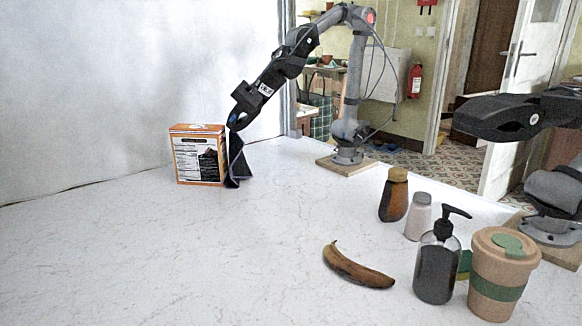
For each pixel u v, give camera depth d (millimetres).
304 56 917
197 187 1039
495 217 860
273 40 1348
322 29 935
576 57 2350
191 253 739
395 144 3568
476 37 4748
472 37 4766
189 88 1187
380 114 3702
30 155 945
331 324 560
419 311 583
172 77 1137
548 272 669
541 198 727
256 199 963
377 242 768
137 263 710
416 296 615
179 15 1096
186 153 1014
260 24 1289
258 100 843
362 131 1098
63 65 942
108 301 612
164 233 811
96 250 752
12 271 691
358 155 1168
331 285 643
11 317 581
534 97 571
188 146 1005
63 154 1010
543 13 4110
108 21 977
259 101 844
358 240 776
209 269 689
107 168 1087
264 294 624
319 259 715
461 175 2943
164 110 1152
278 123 1495
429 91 3214
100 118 1030
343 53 3868
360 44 1023
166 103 1153
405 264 697
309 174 1119
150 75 1087
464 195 971
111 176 1100
